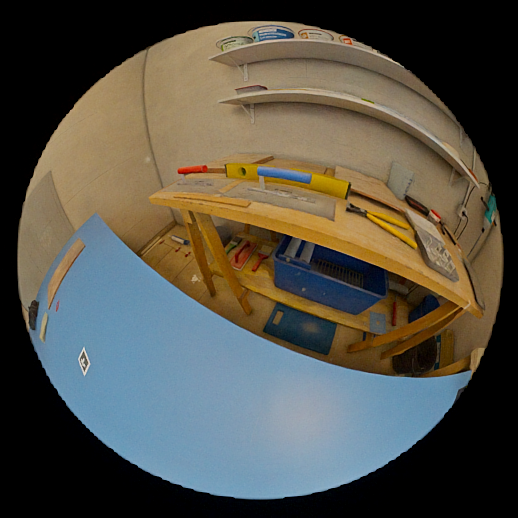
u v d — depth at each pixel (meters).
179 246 1.414
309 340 0.787
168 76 0.297
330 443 0.054
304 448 0.056
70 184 0.337
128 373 0.103
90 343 0.109
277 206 0.309
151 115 0.628
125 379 0.095
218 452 0.052
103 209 0.766
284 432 0.076
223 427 0.080
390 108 0.195
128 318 0.158
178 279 1.143
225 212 0.321
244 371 0.129
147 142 0.852
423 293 0.722
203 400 0.102
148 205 1.228
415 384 0.069
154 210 1.323
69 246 0.324
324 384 0.112
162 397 0.094
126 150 0.707
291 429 0.078
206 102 0.520
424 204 0.418
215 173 0.518
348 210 0.292
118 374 0.096
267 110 0.498
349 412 0.080
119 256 0.248
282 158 0.688
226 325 0.164
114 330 0.140
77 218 0.528
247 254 0.931
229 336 0.155
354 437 0.050
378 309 0.652
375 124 0.324
